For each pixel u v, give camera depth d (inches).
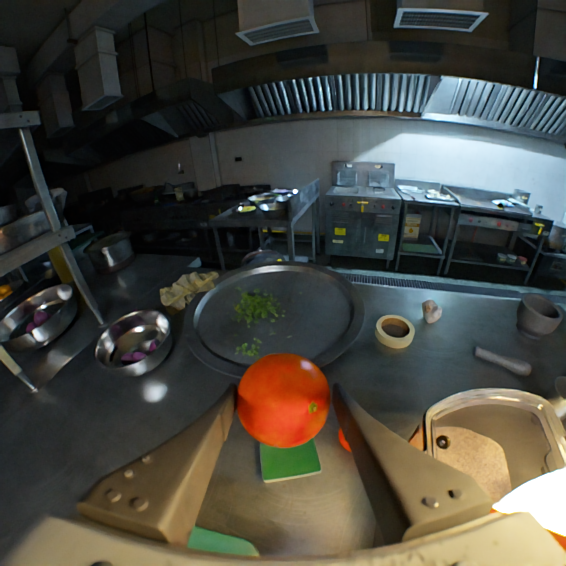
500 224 71.55
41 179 17.82
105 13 45.92
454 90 63.84
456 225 81.32
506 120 66.23
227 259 123.98
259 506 10.41
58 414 14.57
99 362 17.01
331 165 111.26
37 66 61.64
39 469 10.13
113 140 120.57
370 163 100.69
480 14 27.83
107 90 66.15
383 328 22.99
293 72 64.71
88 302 26.06
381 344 21.15
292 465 11.92
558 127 55.78
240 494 11.05
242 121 104.10
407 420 14.29
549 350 16.06
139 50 82.40
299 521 9.56
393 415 14.85
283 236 141.44
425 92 69.27
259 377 5.19
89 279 42.10
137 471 2.29
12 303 33.27
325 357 19.37
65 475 10.33
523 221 68.26
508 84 43.99
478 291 81.93
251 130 112.70
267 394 4.83
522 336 18.53
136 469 2.32
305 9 39.51
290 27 45.76
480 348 17.36
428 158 93.85
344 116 92.30
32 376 19.48
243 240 128.16
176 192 114.89
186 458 2.75
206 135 114.18
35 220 19.48
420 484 2.10
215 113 95.34
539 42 39.18
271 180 125.05
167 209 116.51
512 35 48.21
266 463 12.11
